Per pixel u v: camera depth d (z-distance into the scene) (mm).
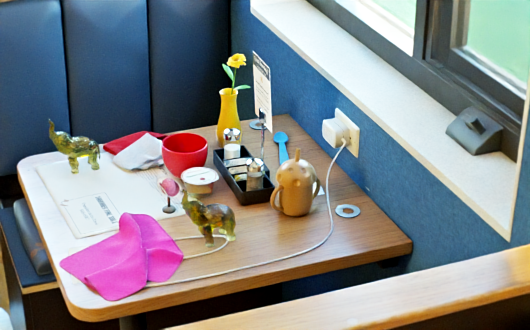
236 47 2840
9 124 2706
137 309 1857
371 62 2342
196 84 2860
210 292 1901
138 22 2721
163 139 2251
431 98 2171
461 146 1974
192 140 2286
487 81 1980
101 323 2640
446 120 2077
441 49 2124
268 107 2129
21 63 2642
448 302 1424
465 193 1816
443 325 1442
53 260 1961
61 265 1942
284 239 2034
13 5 2585
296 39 2464
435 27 2136
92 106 2774
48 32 2637
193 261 1962
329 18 2596
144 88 2819
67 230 2056
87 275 1898
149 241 2015
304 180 2055
